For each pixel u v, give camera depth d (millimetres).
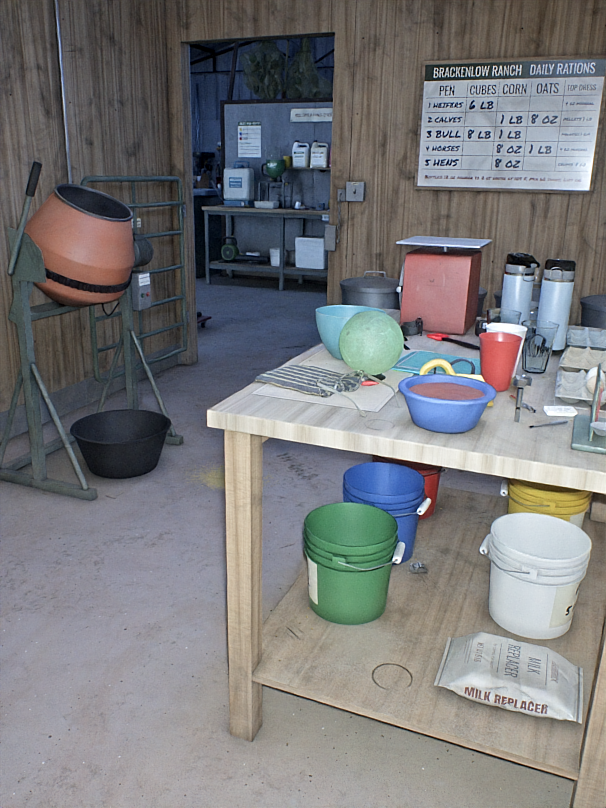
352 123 3979
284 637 1739
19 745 1649
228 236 8283
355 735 1698
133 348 3440
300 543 2575
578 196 3637
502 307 1976
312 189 8187
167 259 4615
